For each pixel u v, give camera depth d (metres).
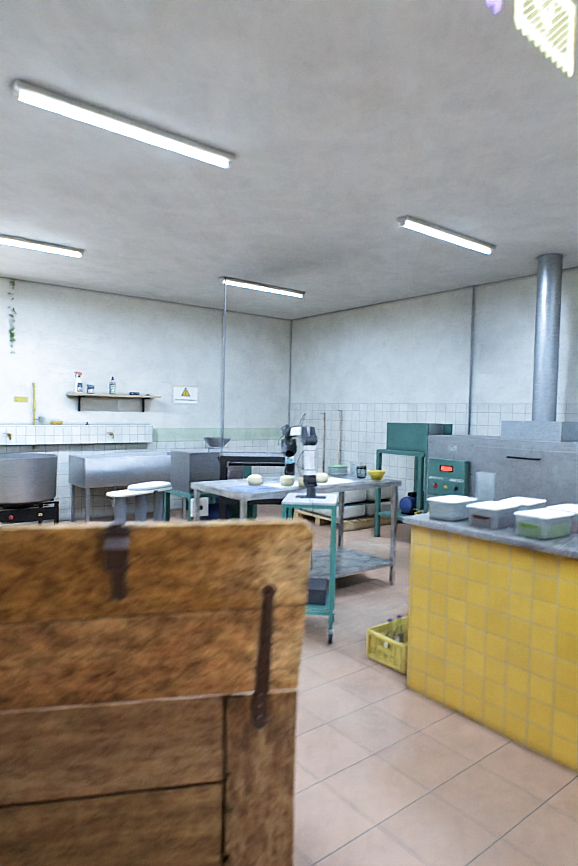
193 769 1.606
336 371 8.654
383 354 7.902
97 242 5.297
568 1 1.596
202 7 2.182
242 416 8.992
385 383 7.880
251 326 9.015
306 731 2.608
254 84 2.688
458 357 6.945
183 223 4.710
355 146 3.292
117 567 1.347
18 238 5.183
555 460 5.031
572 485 4.917
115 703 1.556
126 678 1.492
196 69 2.579
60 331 7.225
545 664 2.440
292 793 1.656
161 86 2.720
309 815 2.065
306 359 9.207
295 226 4.729
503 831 2.004
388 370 7.834
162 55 2.482
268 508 8.611
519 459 5.298
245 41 2.377
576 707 2.339
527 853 1.905
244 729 1.618
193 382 8.428
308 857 1.870
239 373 8.918
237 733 1.614
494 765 2.382
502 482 5.438
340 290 7.158
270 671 1.573
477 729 2.653
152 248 5.458
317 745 2.500
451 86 2.673
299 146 3.306
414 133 3.126
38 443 7.033
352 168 3.588
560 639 2.387
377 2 2.137
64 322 7.250
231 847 1.627
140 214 4.513
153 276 6.605
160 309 8.049
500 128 3.053
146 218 4.604
